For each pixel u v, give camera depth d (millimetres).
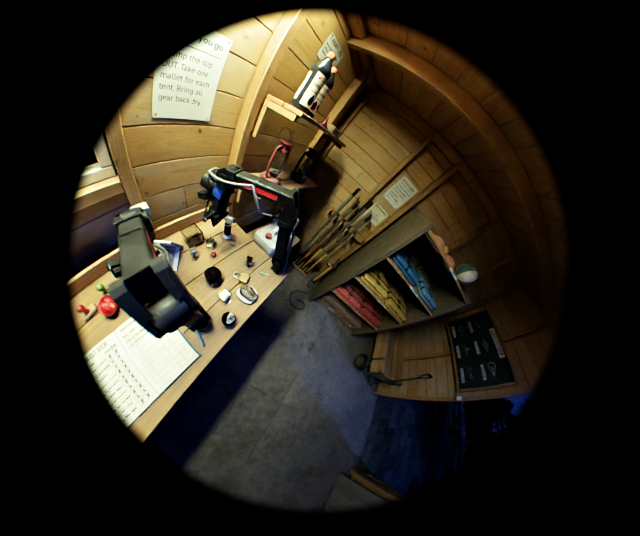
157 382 187
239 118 361
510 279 817
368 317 1467
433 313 1040
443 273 1277
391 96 596
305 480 465
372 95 644
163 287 129
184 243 467
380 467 738
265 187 343
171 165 297
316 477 514
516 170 236
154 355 222
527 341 437
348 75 440
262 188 345
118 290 66
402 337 1800
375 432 1094
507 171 272
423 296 1005
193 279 438
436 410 1950
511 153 216
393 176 980
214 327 408
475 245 937
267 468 455
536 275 434
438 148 693
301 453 660
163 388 190
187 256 456
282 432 740
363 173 1131
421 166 865
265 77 240
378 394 1403
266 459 513
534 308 501
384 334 1639
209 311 424
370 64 357
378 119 781
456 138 509
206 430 465
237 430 587
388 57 229
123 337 174
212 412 581
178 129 224
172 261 391
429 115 522
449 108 343
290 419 853
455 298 926
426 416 1678
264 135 548
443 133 578
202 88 172
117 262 150
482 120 223
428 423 1581
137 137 133
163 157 250
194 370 289
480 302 1141
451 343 1146
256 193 358
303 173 871
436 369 1135
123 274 79
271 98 315
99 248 173
